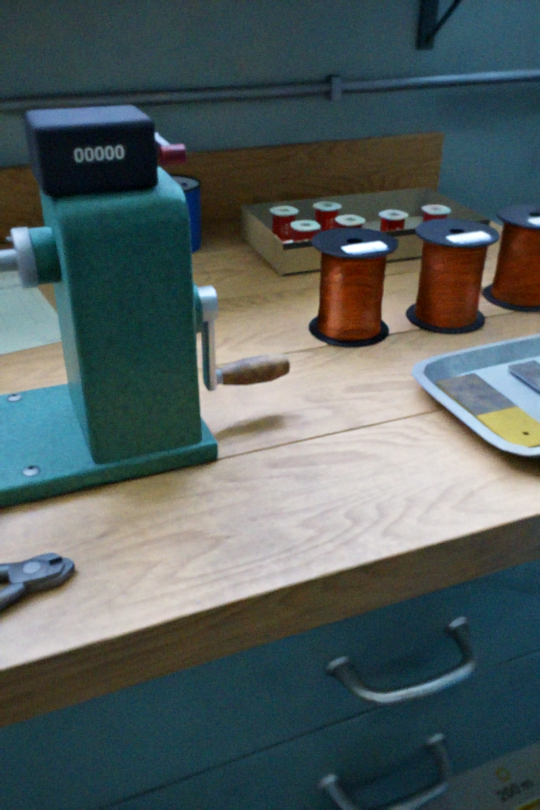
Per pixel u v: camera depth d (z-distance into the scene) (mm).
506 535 505
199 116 982
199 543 478
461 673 530
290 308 789
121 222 454
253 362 585
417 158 1109
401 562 477
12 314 768
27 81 889
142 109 952
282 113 1022
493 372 671
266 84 995
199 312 529
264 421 601
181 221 468
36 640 411
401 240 894
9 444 542
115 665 425
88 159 441
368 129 1081
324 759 593
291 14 965
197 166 991
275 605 452
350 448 570
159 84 945
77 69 902
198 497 518
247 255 923
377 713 590
